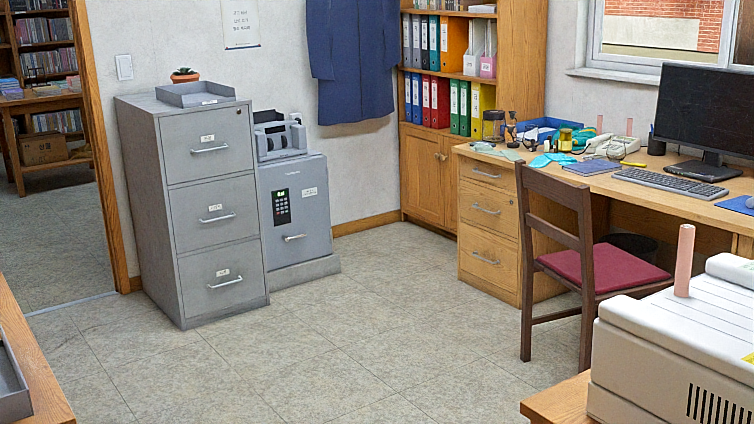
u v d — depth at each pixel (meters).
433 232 4.623
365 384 2.995
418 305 3.659
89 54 3.523
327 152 4.417
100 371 3.175
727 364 1.105
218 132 3.343
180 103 3.241
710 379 1.135
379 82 4.323
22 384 1.386
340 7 4.058
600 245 3.054
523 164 2.805
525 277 2.986
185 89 3.560
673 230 3.463
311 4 3.959
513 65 3.829
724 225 2.535
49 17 7.382
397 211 4.819
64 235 4.840
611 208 3.742
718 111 2.967
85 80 3.568
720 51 3.239
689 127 3.089
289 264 3.906
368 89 4.290
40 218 5.197
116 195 3.777
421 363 3.133
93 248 4.591
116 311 3.729
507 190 3.460
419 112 4.441
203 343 3.375
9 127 5.530
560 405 1.418
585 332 2.659
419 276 3.992
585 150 3.416
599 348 1.314
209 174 3.369
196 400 2.933
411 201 4.703
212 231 3.448
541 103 4.012
